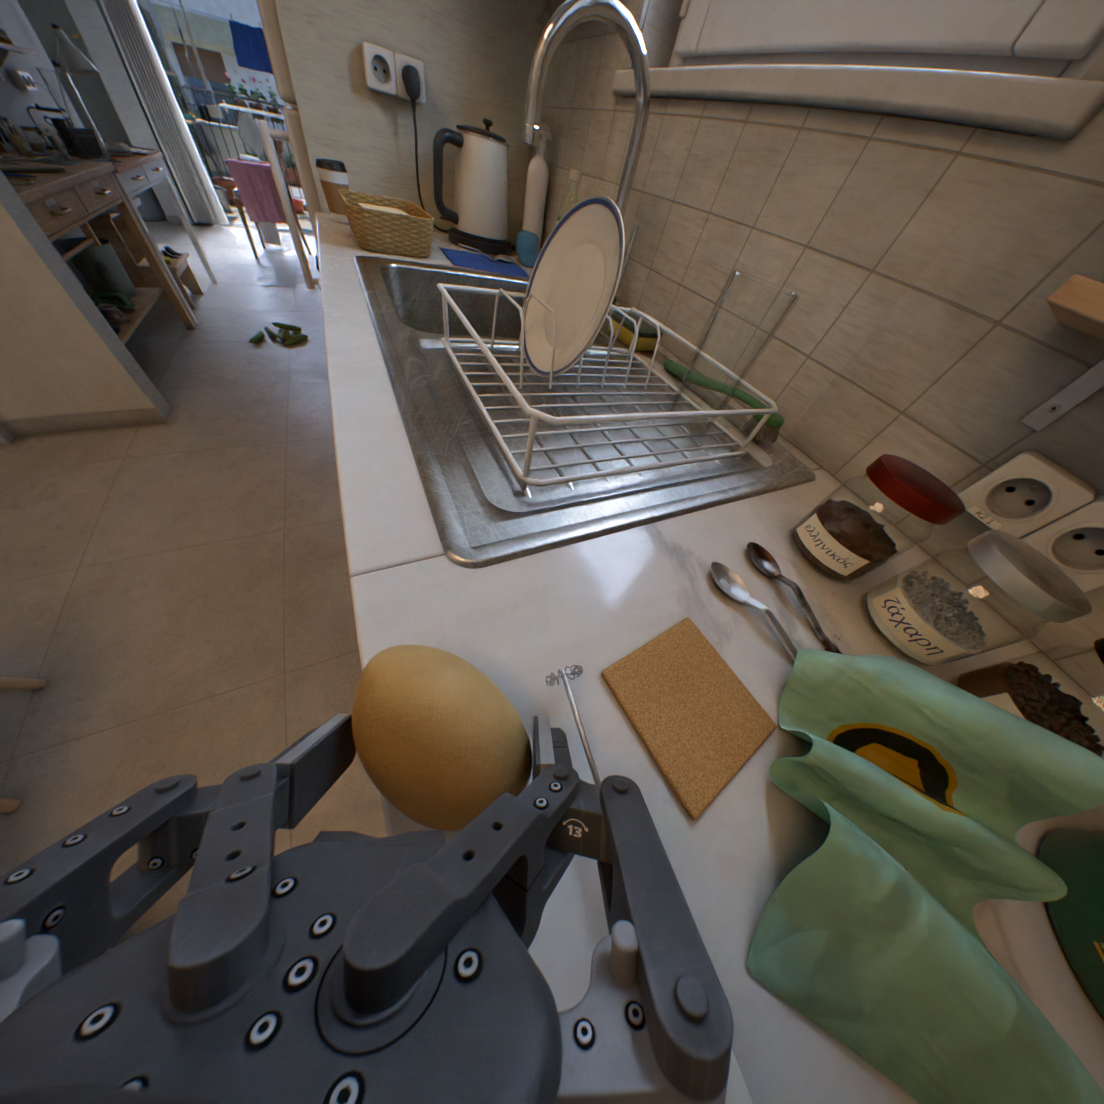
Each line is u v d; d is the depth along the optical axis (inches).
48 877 1.99
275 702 33.05
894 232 12.51
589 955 4.51
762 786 6.53
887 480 9.02
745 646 8.67
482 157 27.02
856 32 12.75
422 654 4.93
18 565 34.26
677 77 17.61
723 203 18.07
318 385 69.45
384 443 10.47
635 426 14.27
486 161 27.28
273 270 106.13
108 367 44.57
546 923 4.63
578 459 12.65
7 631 30.30
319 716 33.26
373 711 4.33
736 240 18.05
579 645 7.61
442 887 2.08
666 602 9.00
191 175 111.70
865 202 12.98
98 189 47.68
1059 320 9.28
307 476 52.90
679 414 10.62
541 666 7.09
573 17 13.45
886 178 12.20
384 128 27.30
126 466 46.01
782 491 14.58
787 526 12.85
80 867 2.12
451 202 33.43
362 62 23.85
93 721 28.18
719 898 5.24
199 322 75.49
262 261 109.56
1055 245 9.26
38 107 50.15
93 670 30.51
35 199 35.15
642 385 17.69
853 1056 4.28
